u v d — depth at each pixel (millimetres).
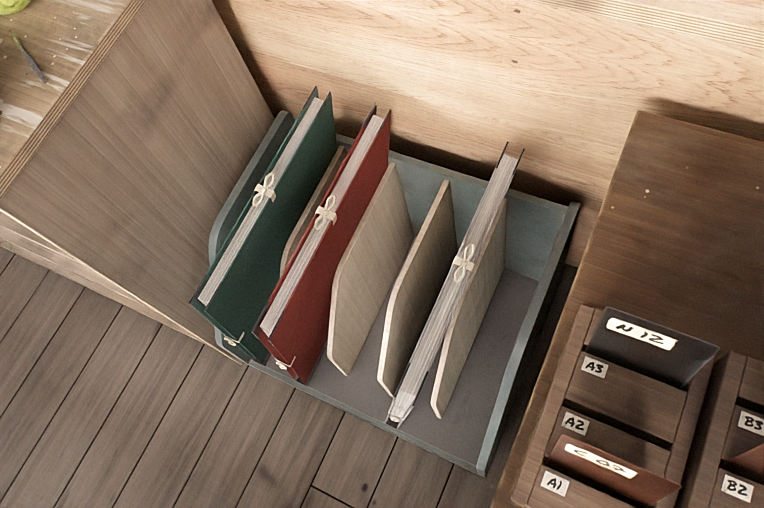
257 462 1463
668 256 725
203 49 1042
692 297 701
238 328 1122
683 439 598
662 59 776
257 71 1273
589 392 630
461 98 1040
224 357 1584
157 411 1555
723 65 743
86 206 923
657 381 624
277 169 1026
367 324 1402
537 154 1086
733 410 585
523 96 962
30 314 1736
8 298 1771
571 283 1511
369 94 1158
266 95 1351
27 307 1747
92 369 1633
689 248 725
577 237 1292
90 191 921
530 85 932
